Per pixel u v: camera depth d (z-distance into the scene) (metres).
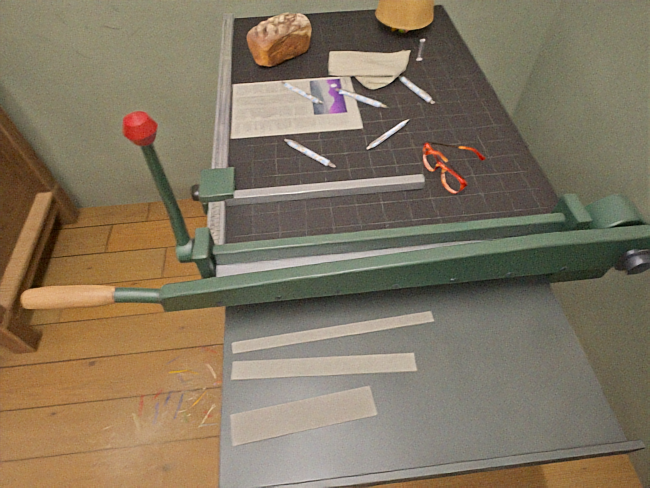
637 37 1.127
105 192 1.898
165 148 1.737
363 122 0.956
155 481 1.285
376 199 0.814
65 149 1.687
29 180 1.669
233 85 1.050
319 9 1.357
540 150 1.617
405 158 0.883
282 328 0.722
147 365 1.504
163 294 0.630
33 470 1.307
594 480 1.272
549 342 0.701
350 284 0.656
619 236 0.638
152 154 0.533
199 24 1.354
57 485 1.282
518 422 0.627
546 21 1.474
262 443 0.614
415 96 1.013
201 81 1.514
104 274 1.738
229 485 0.582
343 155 0.891
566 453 0.576
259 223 0.782
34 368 1.502
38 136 1.625
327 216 0.790
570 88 1.412
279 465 0.596
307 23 1.071
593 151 1.333
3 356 1.531
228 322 0.730
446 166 0.867
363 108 0.988
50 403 1.428
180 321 1.606
